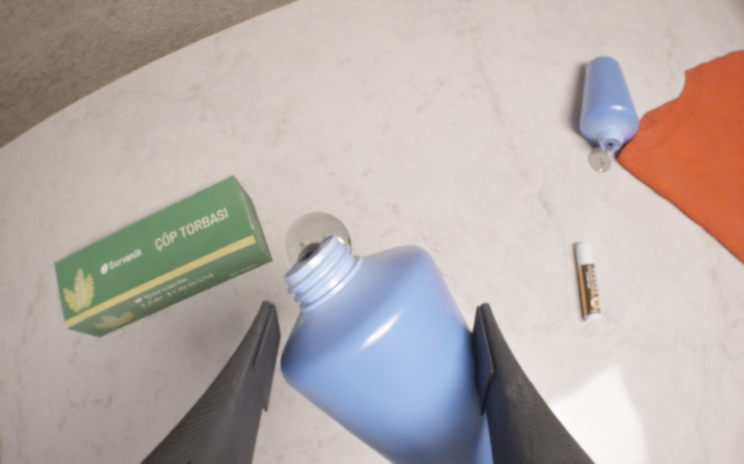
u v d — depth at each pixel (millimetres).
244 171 495
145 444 417
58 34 516
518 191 473
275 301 453
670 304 429
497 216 466
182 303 457
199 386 432
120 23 555
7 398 432
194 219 417
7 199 507
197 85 532
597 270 445
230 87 527
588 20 533
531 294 442
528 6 541
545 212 465
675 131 480
